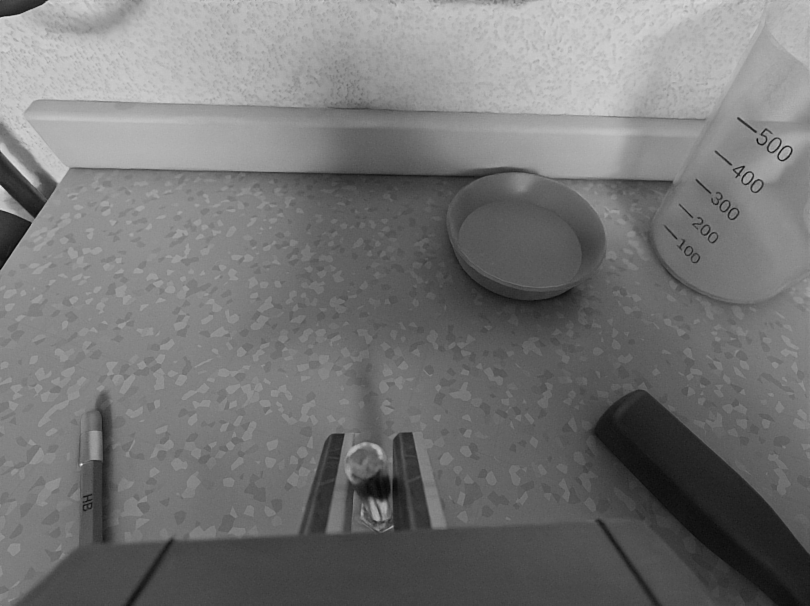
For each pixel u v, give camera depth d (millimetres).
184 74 243
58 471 175
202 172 279
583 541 66
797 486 185
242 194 269
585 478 183
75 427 185
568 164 279
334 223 259
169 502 170
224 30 224
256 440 185
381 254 247
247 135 255
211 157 268
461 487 178
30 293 221
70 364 201
